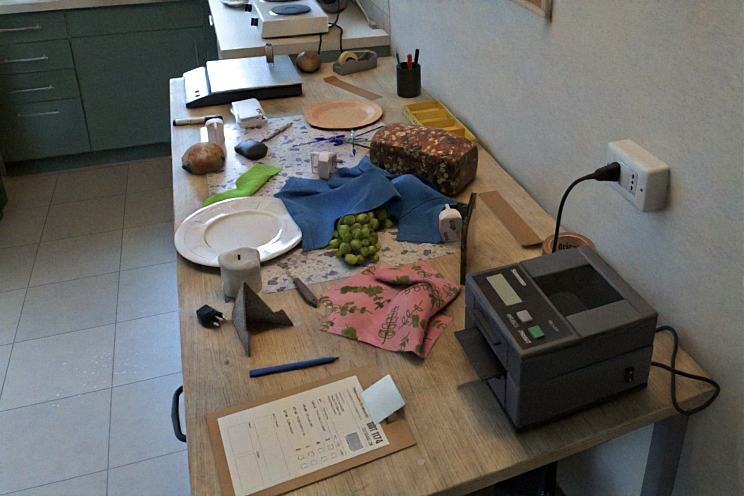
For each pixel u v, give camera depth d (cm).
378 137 162.7
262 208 148.0
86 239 276.6
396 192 144.7
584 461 156.9
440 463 90.9
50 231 280.3
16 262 258.5
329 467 89.0
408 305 115.4
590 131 136.2
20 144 310.1
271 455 90.0
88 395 199.3
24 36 295.4
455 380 105.6
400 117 202.2
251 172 165.7
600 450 149.0
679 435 111.1
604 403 102.2
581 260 110.8
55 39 302.4
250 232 140.1
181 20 322.9
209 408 97.4
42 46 300.1
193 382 102.0
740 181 99.2
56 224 285.6
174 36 324.1
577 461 160.3
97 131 323.7
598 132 133.5
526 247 141.2
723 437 109.3
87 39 307.5
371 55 240.7
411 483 87.7
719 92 101.0
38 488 167.7
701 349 112.1
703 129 105.3
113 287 248.7
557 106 147.3
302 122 195.6
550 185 155.1
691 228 110.9
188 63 331.4
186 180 161.0
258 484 85.6
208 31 330.2
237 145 175.4
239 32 257.0
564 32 140.5
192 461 88.6
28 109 306.5
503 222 149.6
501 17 167.5
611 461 145.0
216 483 85.7
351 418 97.0
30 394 197.4
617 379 100.4
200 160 162.5
